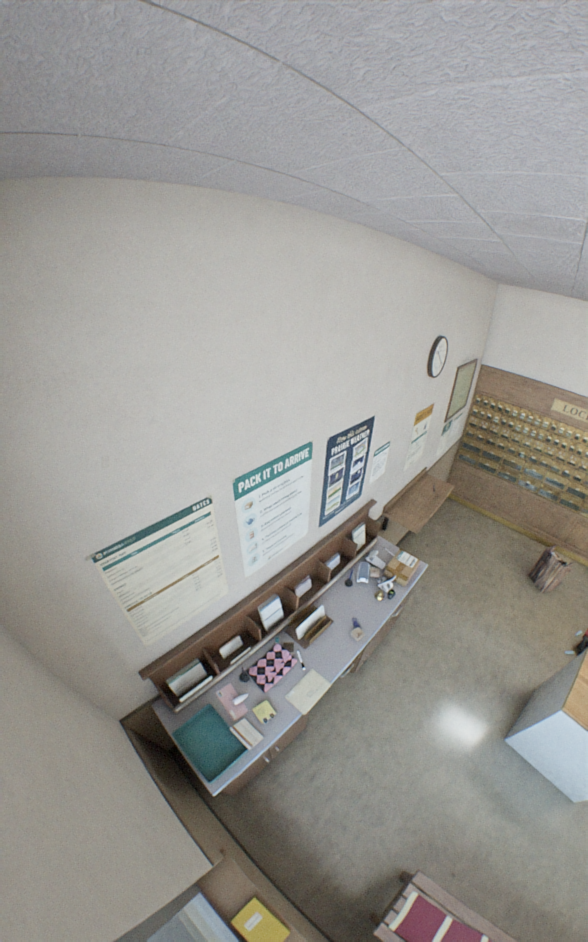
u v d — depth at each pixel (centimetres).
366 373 153.4
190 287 73.9
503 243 96.3
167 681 131.2
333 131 35.8
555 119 20.8
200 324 80.8
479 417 367.6
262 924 63.0
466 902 86.3
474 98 21.9
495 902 82.2
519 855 102.2
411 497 276.0
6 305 46.0
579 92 15.1
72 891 22.0
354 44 17.0
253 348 97.6
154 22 13.1
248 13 13.4
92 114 25.0
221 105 28.2
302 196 73.0
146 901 32.0
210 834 100.6
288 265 92.6
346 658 160.6
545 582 284.3
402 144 37.6
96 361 64.9
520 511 365.4
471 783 149.8
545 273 141.6
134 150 38.0
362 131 35.0
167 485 94.6
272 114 31.2
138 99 24.2
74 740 64.1
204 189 63.2
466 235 97.7
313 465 151.3
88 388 66.0
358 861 116.6
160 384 79.8
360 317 131.4
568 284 158.0
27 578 69.0
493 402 347.2
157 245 62.8
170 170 49.5
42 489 65.8
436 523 395.5
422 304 170.0
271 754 153.2
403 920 70.3
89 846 34.4
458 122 27.8
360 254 114.2
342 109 29.3
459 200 60.3
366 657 228.2
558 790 130.3
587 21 7.7
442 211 72.8
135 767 92.0
